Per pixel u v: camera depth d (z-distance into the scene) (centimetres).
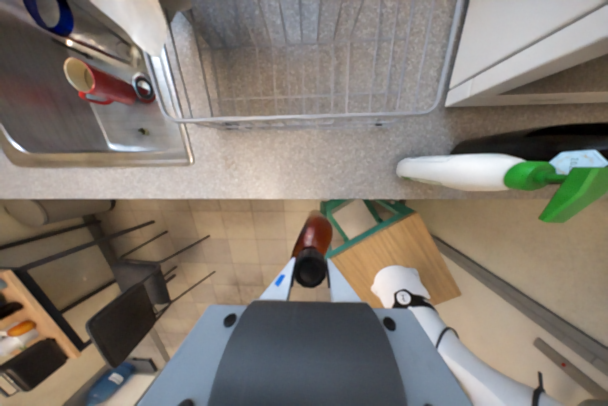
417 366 5.7
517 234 52.7
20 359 81.6
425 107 29.4
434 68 27.4
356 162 33.4
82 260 141.1
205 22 25.1
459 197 34.8
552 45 15.0
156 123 48.7
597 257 37.5
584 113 28.5
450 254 78.4
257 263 157.6
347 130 31.4
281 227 142.1
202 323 7.0
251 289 170.2
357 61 27.6
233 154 34.2
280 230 143.2
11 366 79.0
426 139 31.2
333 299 10.4
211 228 146.3
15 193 40.5
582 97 24.2
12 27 35.6
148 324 101.9
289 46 27.4
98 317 74.8
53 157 36.4
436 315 36.0
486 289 62.3
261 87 29.7
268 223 141.4
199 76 29.6
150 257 162.3
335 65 28.0
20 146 36.5
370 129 31.2
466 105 27.1
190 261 161.3
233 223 143.3
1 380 105.2
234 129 28.9
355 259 50.6
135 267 108.0
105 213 146.8
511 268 54.3
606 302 36.4
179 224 146.7
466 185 18.5
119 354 85.2
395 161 33.0
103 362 155.1
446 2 24.5
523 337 51.0
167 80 29.8
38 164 37.0
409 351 6.1
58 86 41.9
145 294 99.3
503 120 29.5
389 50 26.9
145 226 149.5
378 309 7.8
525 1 17.0
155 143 50.8
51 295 124.8
